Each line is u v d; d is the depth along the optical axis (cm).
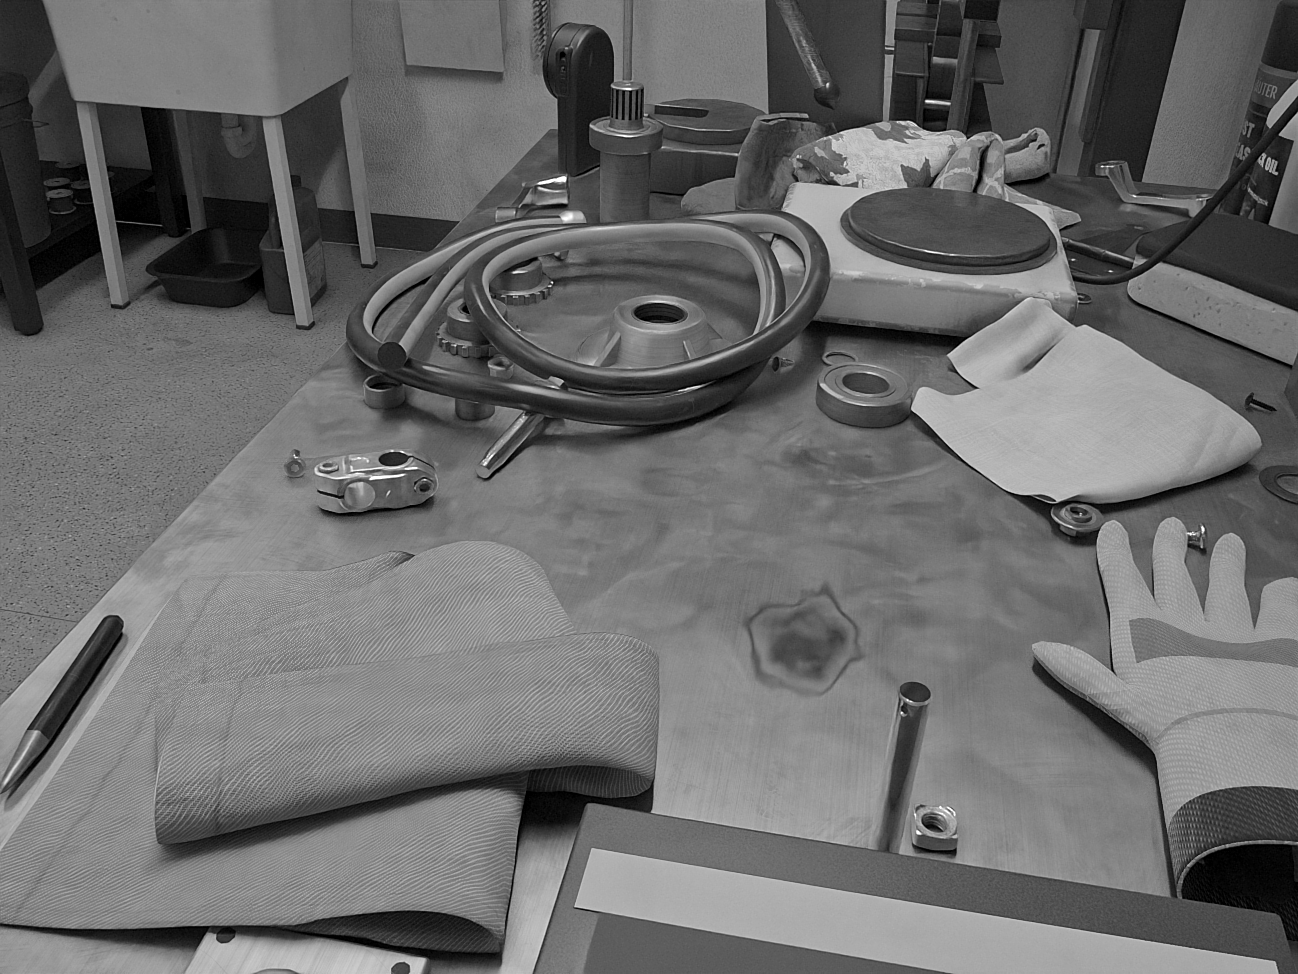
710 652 56.6
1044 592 61.5
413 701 47.5
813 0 105.5
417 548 62.9
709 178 110.8
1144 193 115.2
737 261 98.7
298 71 270.5
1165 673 52.2
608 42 113.7
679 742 51.5
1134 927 37.6
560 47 110.1
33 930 42.2
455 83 312.5
